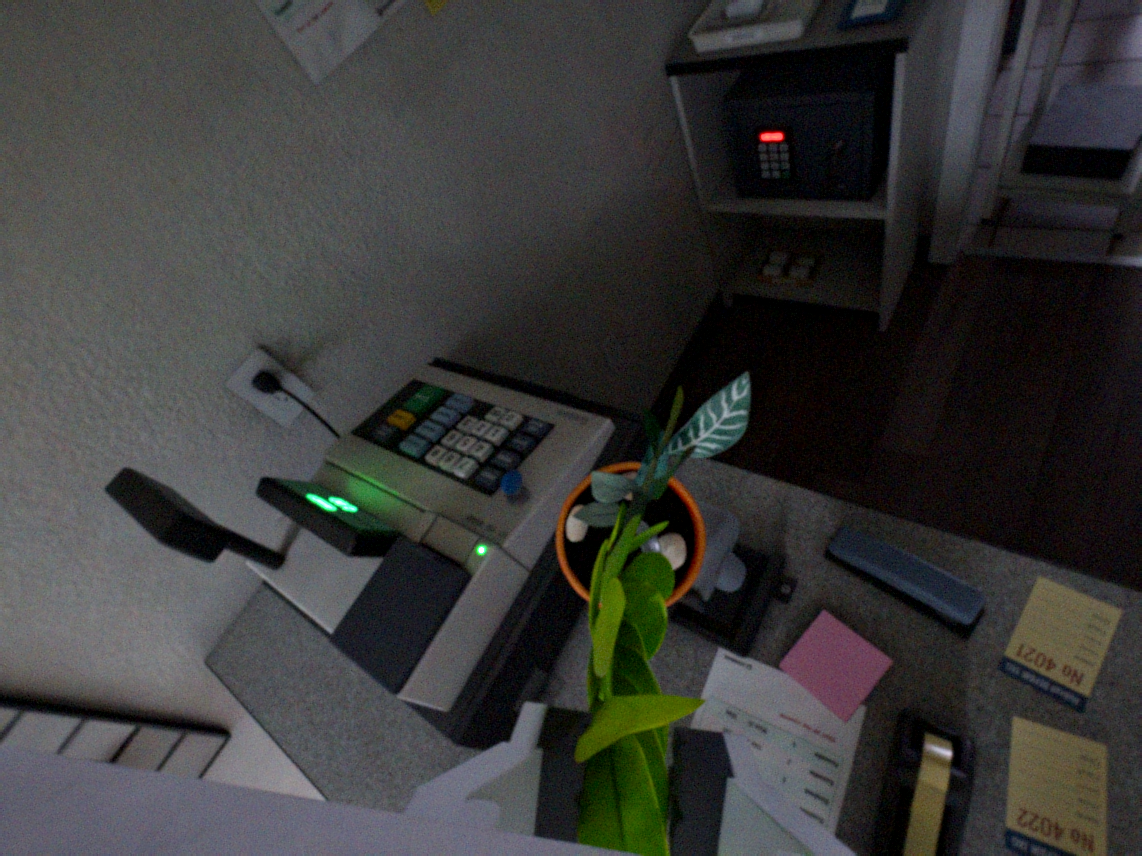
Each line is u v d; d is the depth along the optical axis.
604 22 1.239
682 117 1.554
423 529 0.621
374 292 0.967
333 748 0.729
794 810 0.093
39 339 0.647
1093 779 0.466
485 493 0.648
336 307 0.919
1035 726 0.497
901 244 1.674
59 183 0.627
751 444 1.791
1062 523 1.371
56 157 0.619
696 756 0.106
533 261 1.256
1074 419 1.487
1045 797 0.471
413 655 0.526
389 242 0.965
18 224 0.610
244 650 0.872
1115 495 1.363
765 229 2.135
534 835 0.105
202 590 0.866
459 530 0.602
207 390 0.799
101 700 0.794
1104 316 1.605
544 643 0.651
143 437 0.753
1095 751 0.475
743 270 2.062
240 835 0.066
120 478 0.598
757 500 0.702
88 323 0.677
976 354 1.681
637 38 1.340
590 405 0.747
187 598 0.852
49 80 0.600
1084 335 1.596
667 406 1.970
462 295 1.121
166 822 0.067
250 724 0.992
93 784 0.071
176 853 0.063
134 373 0.726
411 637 0.537
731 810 0.099
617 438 0.699
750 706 0.584
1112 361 1.531
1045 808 0.467
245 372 0.829
